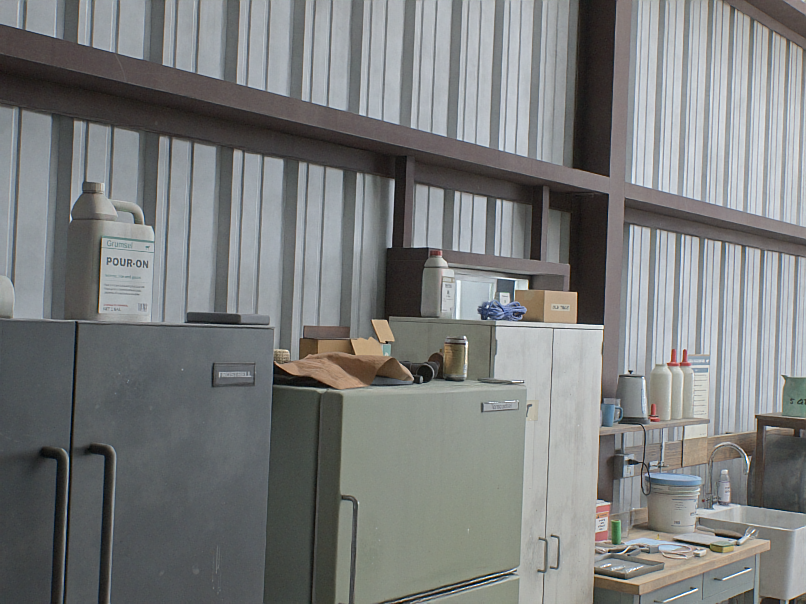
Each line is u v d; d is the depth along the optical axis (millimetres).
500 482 2983
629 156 5857
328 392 2515
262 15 3796
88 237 2274
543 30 5162
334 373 2648
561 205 5309
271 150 3836
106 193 3331
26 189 3120
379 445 2594
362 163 4201
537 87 5146
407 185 4291
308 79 3982
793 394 6335
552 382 4003
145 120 3423
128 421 1944
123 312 2329
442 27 4571
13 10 3077
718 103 6683
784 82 7535
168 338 2008
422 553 2728
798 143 7701
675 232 6218
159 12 3478
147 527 1981
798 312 7787
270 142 3831
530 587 3920
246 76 3751
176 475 2029
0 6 3047
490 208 4899
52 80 3134
